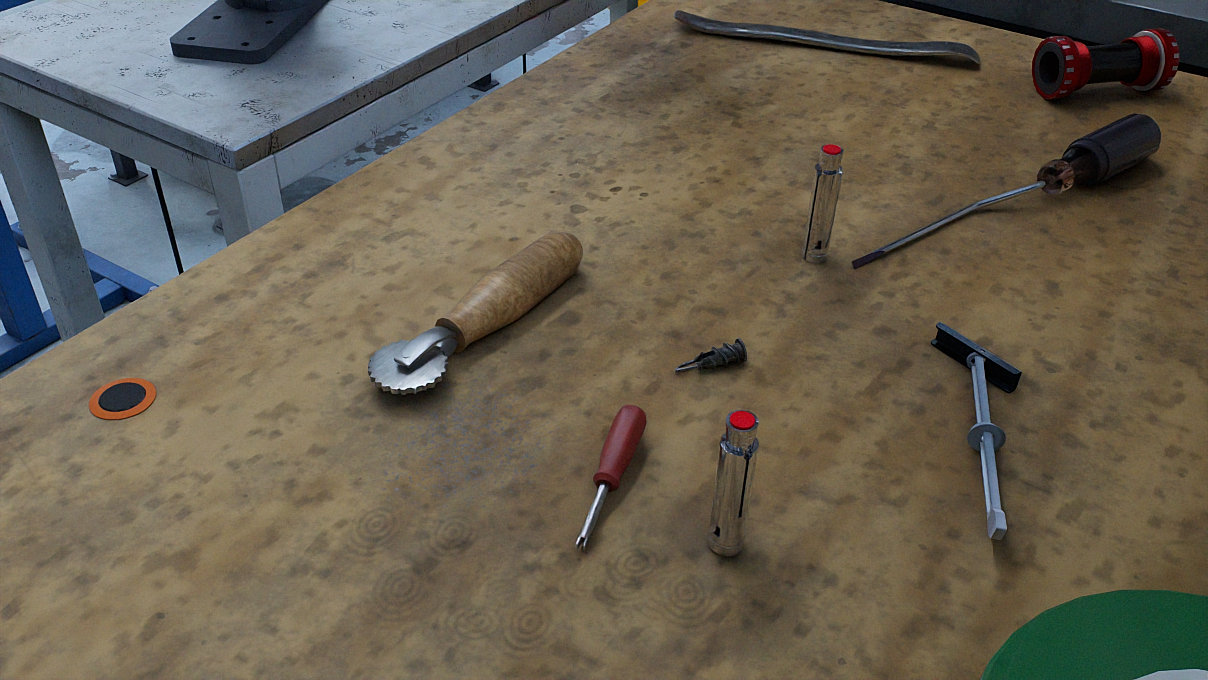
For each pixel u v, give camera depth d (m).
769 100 0.783
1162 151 0.735
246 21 0.789
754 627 0.422
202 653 0.407
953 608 0.431
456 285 0.596
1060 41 0.767
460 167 0.698
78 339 0.552
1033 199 0.681
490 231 0.639
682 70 0.820
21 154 0.832
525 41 0.878
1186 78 0.828
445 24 0.818
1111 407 0.528
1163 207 0.677
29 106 0.777
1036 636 0.307
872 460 0.496
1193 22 0.927
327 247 0.622
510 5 0.850
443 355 0.527
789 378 0.540
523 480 0.481
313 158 0.723
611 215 0.656
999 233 0.649
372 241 0.628
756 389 0.533
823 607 0.430
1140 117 0.705
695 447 0.500
